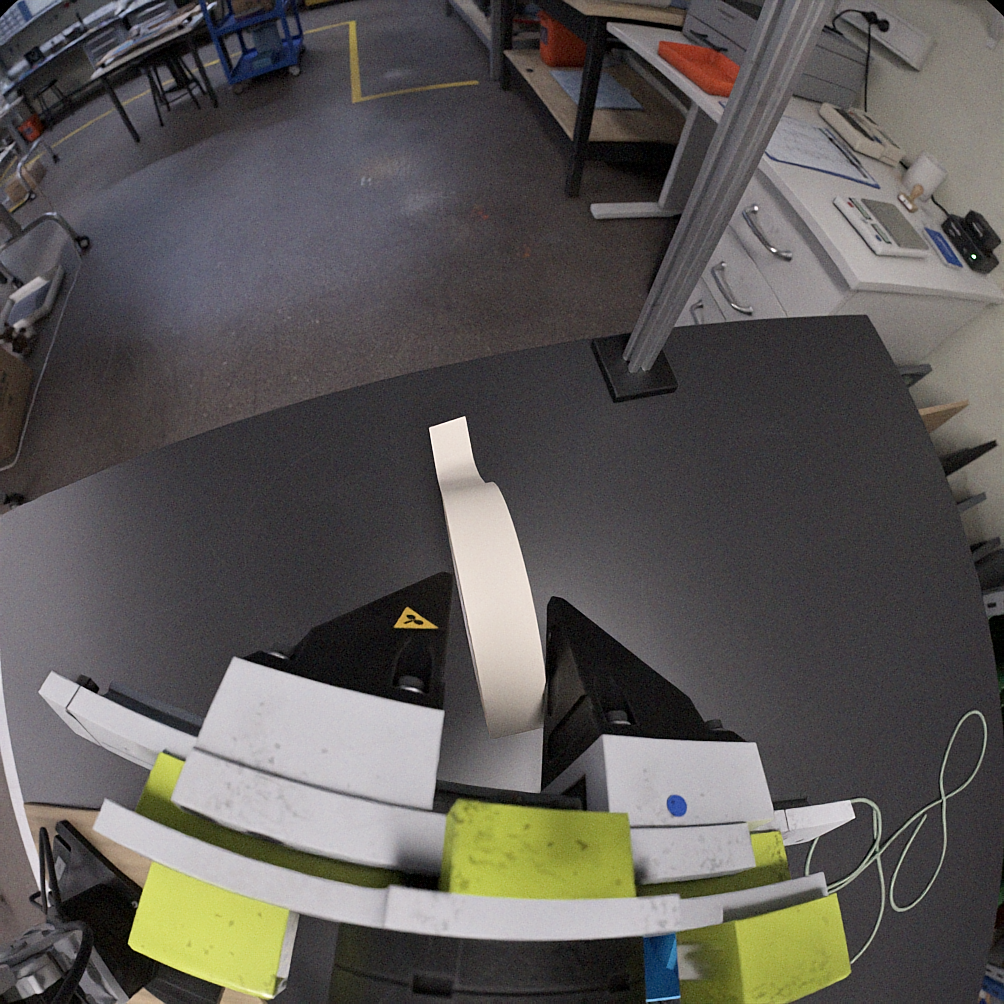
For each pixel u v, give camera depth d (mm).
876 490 360
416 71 1848
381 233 1414
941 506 359
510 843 56
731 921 55
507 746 299
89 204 1591
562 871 54
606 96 1365
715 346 394
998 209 477
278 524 338
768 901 61
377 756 71
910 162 647
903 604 330
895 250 507
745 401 379
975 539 797
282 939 56
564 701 113
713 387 381
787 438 370
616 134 1288
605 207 1427
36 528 327
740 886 70
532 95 1462
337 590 325
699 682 313
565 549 338
